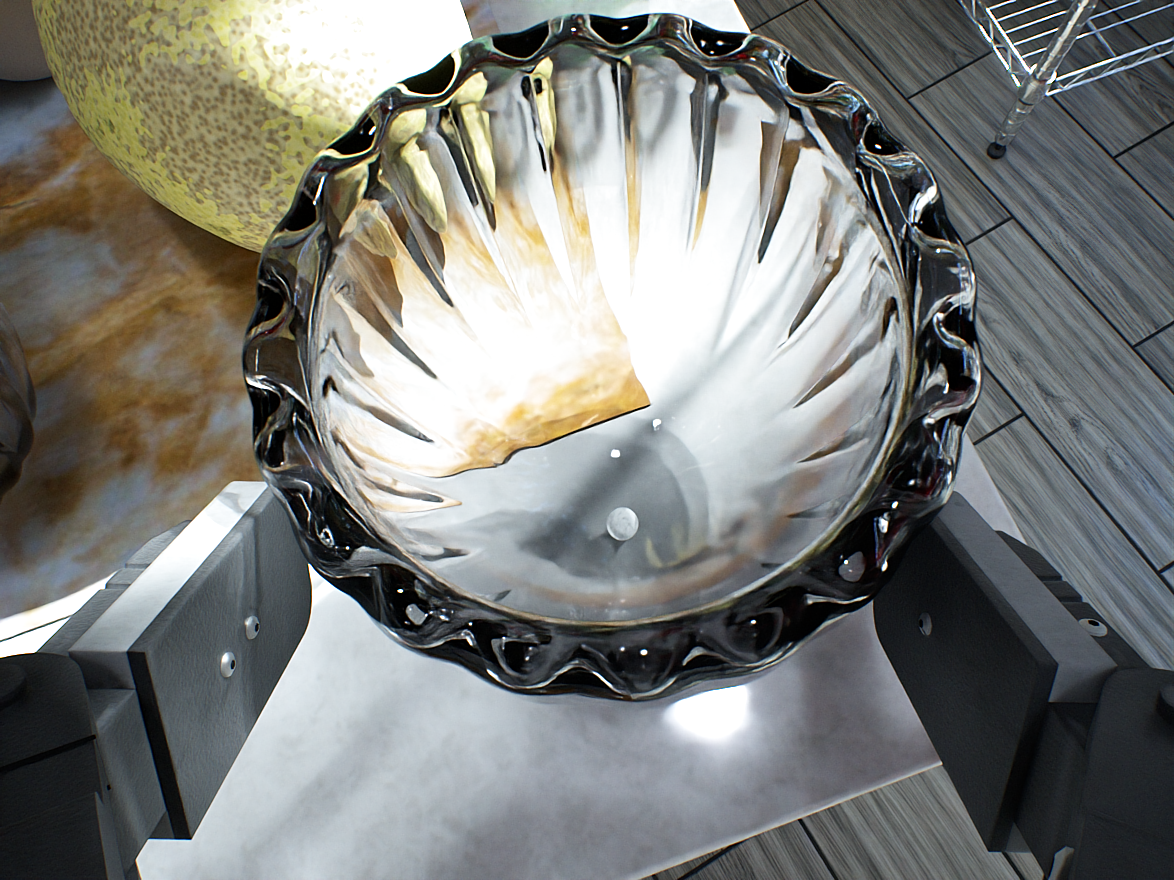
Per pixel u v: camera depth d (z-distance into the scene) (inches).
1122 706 2.49
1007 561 3.35
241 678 3.51
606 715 6.14
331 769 6.17
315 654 6.45
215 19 5.09
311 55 5.25
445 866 5.90
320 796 6.12
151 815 2.92
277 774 6.19
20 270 7.75
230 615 3.39
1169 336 44.34
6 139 8.25
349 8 5.28
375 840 5.99
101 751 2.62
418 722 6.23
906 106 50.13
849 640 6.17
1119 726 2.41
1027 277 46.05
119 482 7.00
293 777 6.17
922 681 3.70
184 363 7.31
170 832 3.07
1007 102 49.66
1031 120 49.15
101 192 7.96
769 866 38.01
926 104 50.07
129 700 2.77
